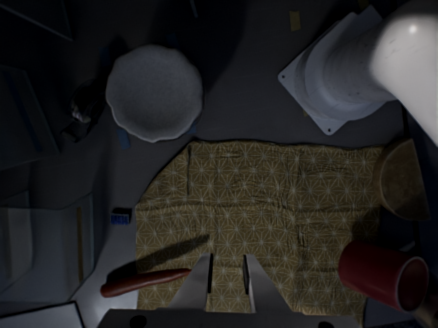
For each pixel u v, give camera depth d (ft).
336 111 1.450
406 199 1.670
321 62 1.408
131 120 1.360
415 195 1.669
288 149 1.714
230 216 1.771
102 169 1.726
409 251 1.820
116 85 1.333
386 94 1.043
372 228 1.791
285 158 1.717
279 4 1.611
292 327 0.405
